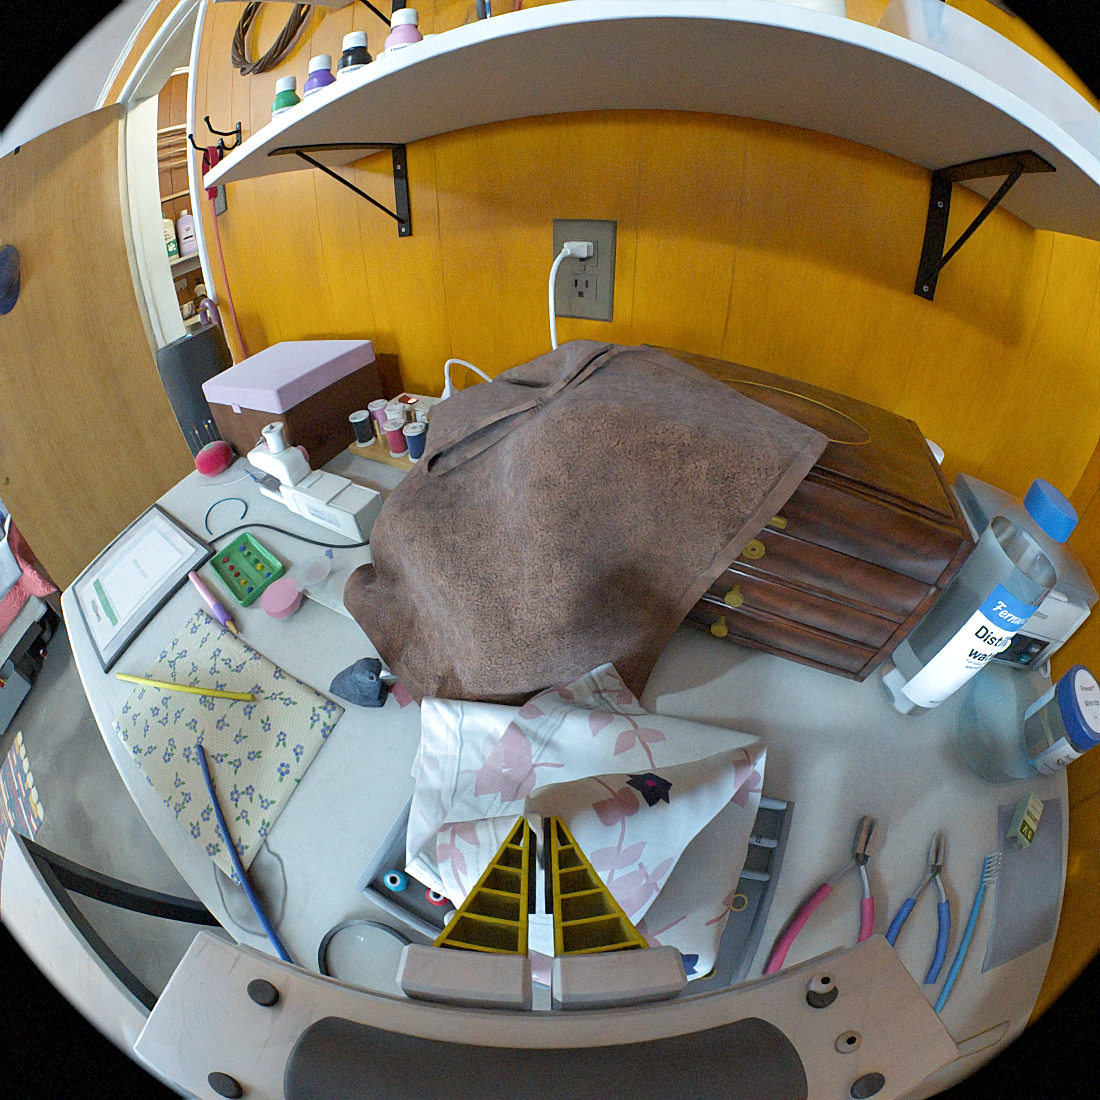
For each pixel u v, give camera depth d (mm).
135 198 622
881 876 148
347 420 505
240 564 352
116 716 202
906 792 188
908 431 245
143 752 188
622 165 306
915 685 216
